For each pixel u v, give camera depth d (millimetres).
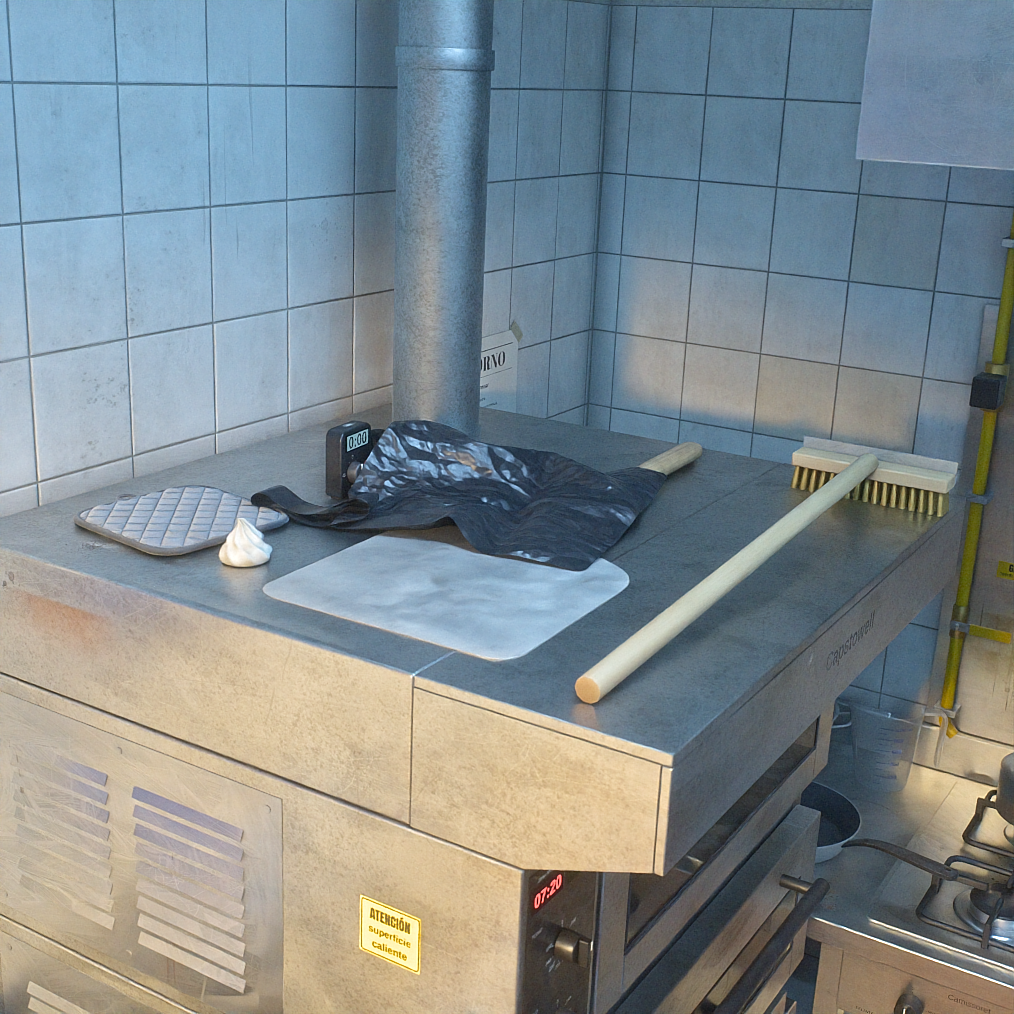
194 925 1461
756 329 2573
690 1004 1667
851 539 1627
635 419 2751
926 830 2348
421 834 1262
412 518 1556
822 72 2398
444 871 1257
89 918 1551
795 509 1559
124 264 1697
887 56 1415
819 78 2403
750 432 2630
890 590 1572
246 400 1930
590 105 2580
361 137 2031
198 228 1789
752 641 1323
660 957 1665
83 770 1497
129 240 1695
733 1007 1621
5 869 1624
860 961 2094
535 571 1476
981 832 2349
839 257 2458
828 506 1609
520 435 2021
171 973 1504
